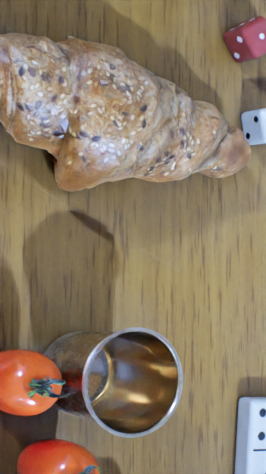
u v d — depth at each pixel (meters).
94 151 0.419
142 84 0.426
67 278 0.455
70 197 0.458
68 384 0.417
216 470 0.496
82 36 0.464
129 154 0.425
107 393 0.460
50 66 0.411
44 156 0.451
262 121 0.497
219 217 0.502
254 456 0.494
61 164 0.431
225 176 0.484
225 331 0.502
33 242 0.447
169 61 0.489
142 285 0.477
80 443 0.456
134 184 0.476
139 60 0.480
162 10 0.488
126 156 0.425
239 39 0.496
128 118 0.420
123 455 0.468
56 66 0.413
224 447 0.499
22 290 0.443
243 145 0.479
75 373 0.413
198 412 0.492
